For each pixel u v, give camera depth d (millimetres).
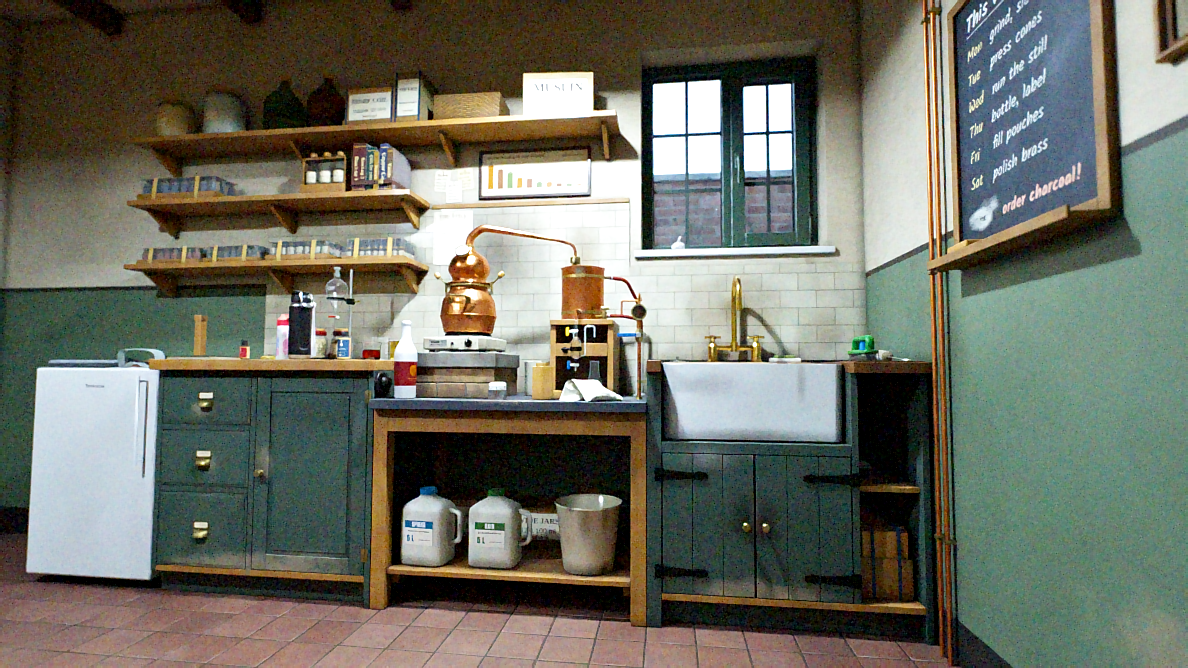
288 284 2732
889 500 2061
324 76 2664
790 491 1842
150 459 2183
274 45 2861
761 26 2535
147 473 2182
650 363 1890
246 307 2805
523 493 2570
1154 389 979
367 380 2059
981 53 1502
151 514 2174
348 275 2732
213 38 2911
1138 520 1014
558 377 2303
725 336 2477
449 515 2094
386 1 2790
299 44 2842
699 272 2507
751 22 2542
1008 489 1401
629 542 2345
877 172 2271
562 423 1955
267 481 2092
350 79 2794
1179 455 932
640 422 1918
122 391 2215
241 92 2872
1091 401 1125
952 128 1633
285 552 2074
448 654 1696
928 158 1769
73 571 2203
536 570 2014
